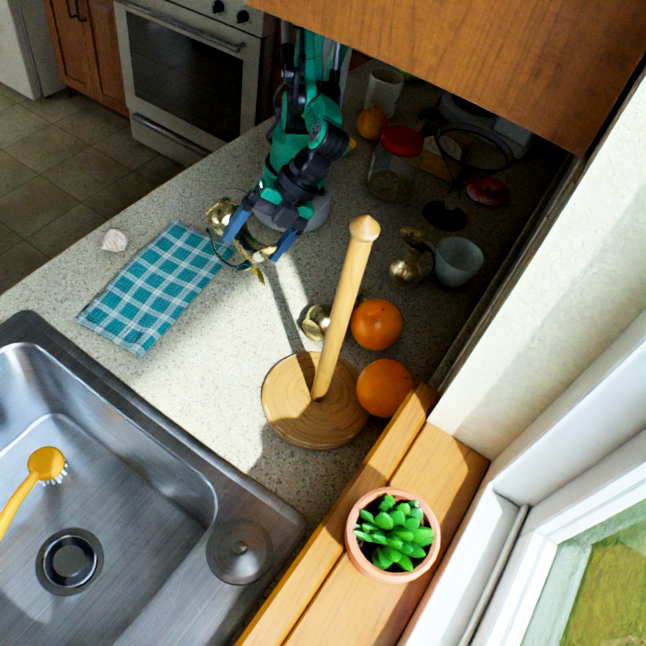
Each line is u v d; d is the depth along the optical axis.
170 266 0.829
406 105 1.278
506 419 0.440
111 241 0.806
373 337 0.747
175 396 0.700
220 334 0.773
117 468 0.807
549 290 0.333
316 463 0.677
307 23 0.388
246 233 0.708
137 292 0.787
